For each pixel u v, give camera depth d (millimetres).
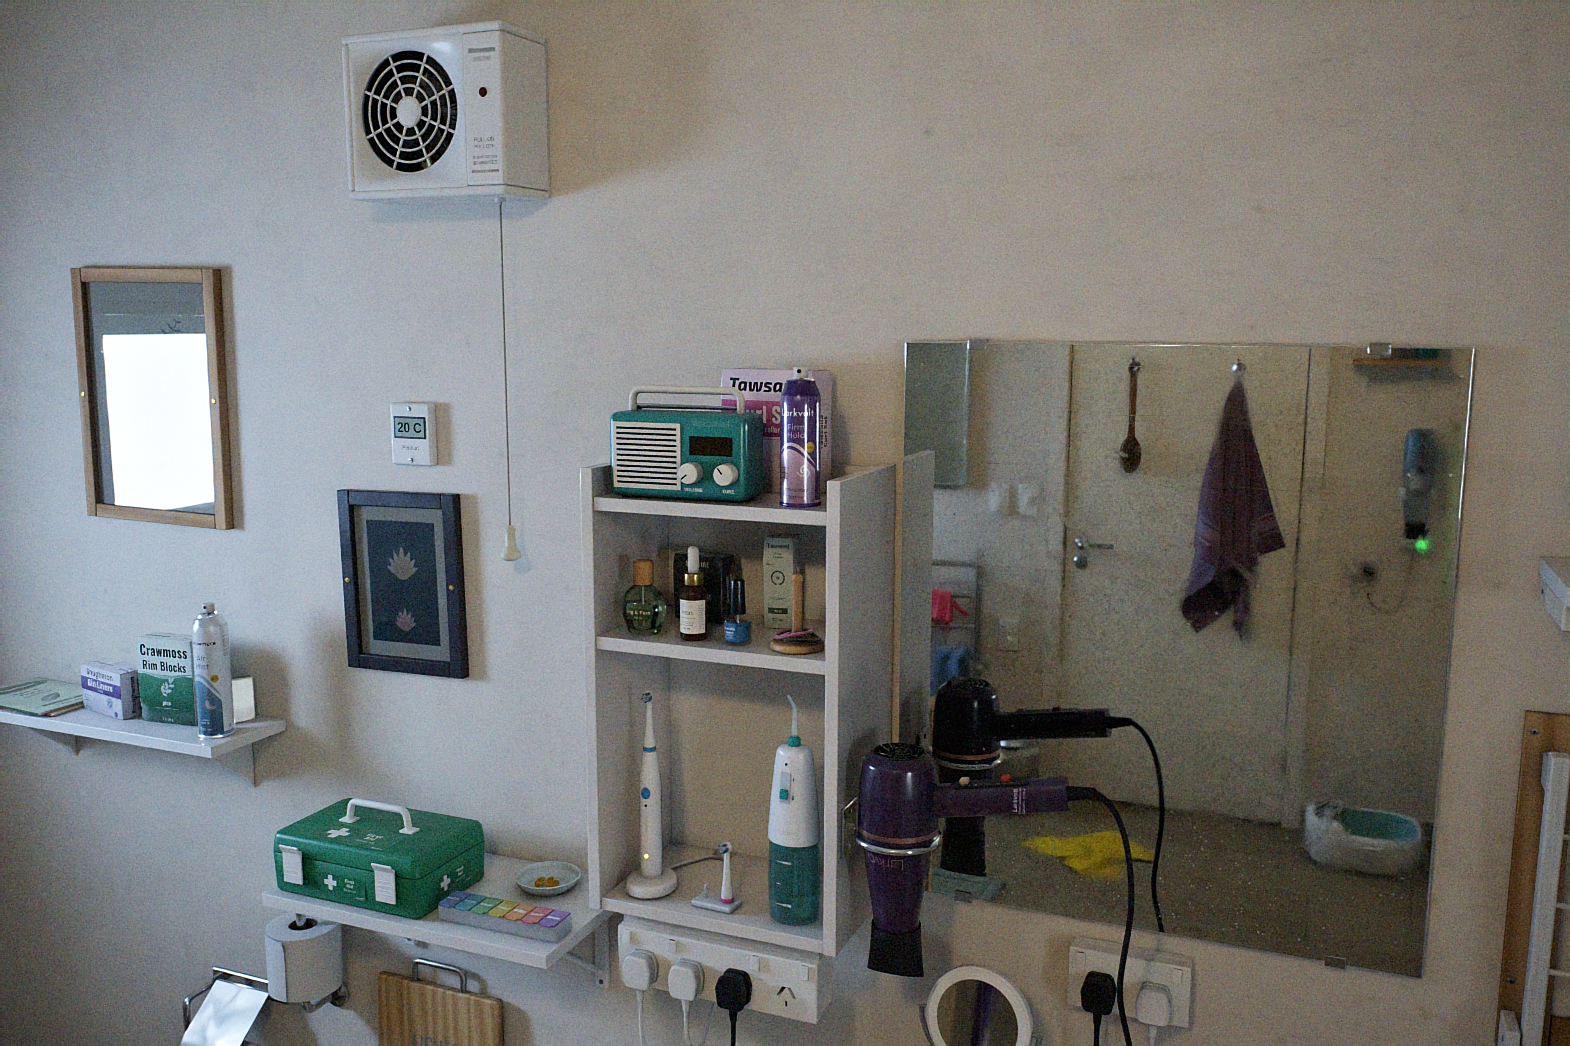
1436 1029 1459
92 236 2070
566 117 1716
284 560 2011
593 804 1609
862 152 1570
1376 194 1365
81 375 2097
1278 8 1376
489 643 1884
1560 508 1341
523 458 1817
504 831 1922
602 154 1704
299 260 1918
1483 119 1318
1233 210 1420
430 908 1734
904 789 1441
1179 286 1453
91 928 2303
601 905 1631
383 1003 2027
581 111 1707
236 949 2171
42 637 2246
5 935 2397
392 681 1963
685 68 1642
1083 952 1565
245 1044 2087
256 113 1911
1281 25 1377
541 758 1878
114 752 2217
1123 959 1418
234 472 2025
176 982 2238
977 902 1650
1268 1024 1530
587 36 1688
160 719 2028
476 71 1630
